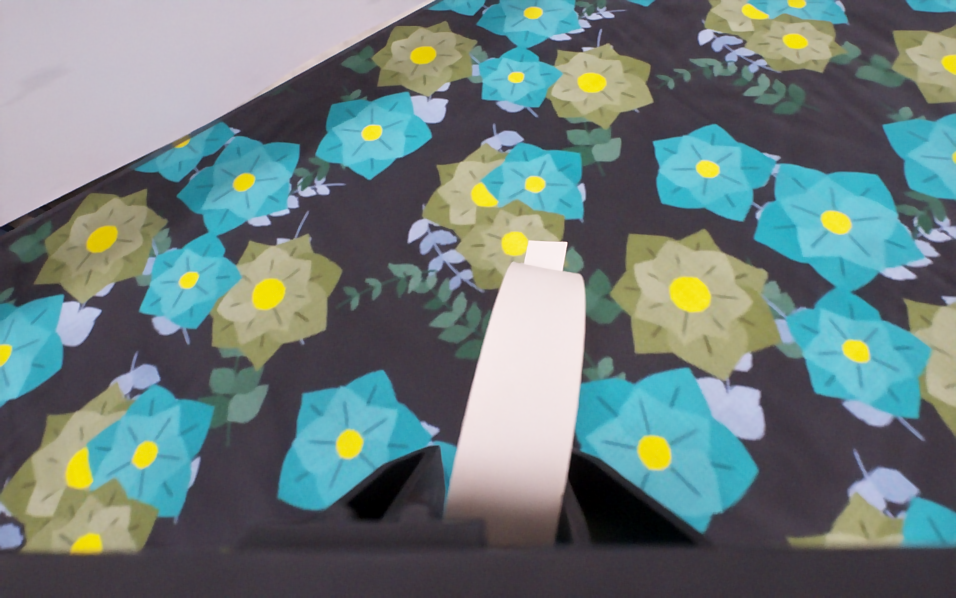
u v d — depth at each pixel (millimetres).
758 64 223
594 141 210
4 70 174
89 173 225
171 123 228
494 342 72
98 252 206
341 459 155
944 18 225
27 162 204
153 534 149
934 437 141
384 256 191
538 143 212
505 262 184
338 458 155
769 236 179
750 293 168
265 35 229
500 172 206
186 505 152
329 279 188
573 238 187
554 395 66
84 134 209
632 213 189
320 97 241
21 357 185
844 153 194
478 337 170
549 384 67
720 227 183
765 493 138
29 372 181
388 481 80
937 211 177
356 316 179
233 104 242
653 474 144
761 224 181
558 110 221
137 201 219
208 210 212
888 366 152
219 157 228
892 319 159
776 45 227
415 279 185
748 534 134
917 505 133
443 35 256
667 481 142
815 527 133
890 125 198
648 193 193
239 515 149
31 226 218
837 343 157
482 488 63
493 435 65
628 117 214
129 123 216
